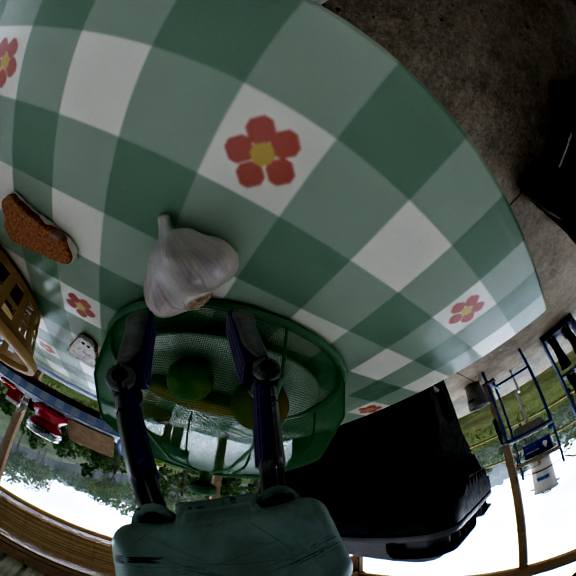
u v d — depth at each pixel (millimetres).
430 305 199
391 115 102
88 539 969
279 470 61
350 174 129
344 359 265
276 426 71
